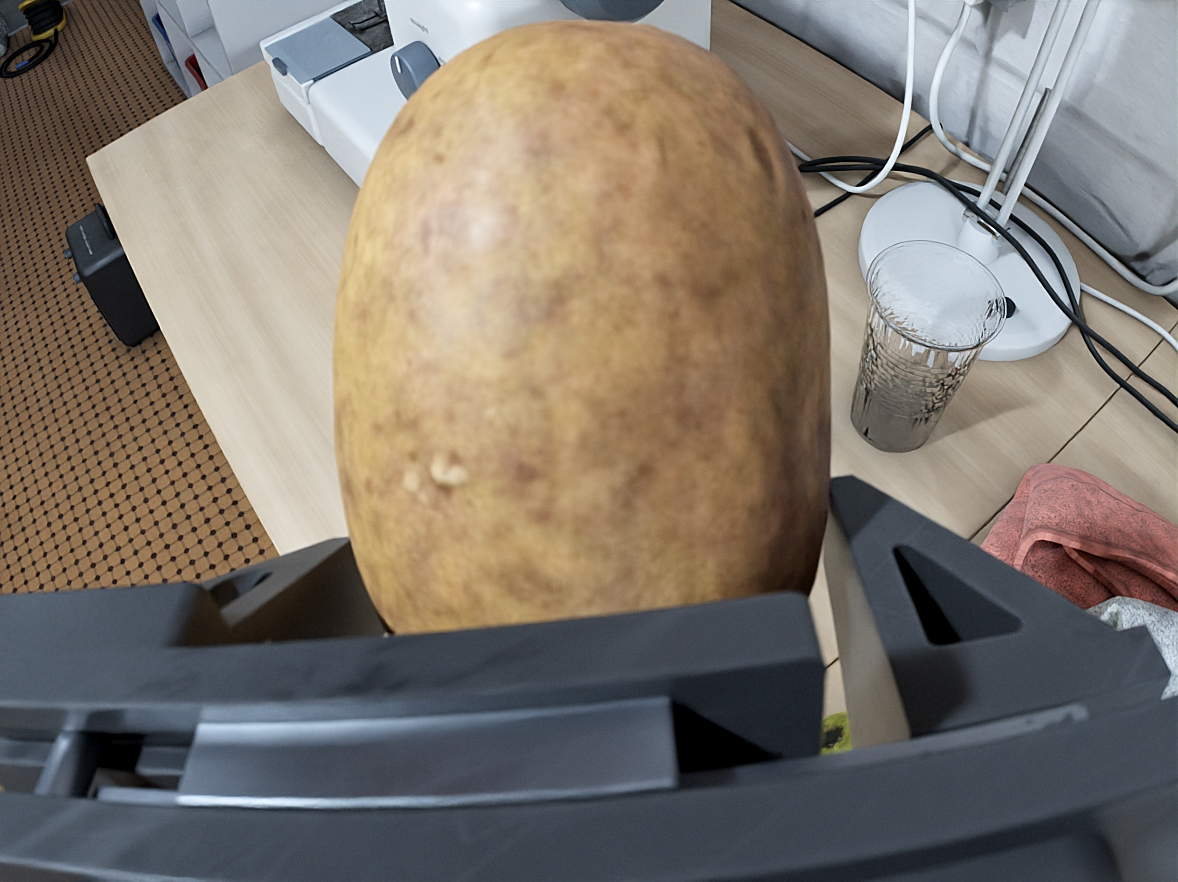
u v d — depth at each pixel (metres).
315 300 0.614
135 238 0.675
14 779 0.078
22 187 1.968
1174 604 0.399
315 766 0.064
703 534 0.092
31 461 1.469
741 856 0.050
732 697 0.065
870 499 0.114
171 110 0.780
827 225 0.622
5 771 0.077
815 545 0.106
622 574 0.091
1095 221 0.630
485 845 0.054
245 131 0.742
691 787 0.064
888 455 0.514
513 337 0.086
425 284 0.089
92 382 1.562
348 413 0.101
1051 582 0.398
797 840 0.050
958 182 0.619
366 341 0.096
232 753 0.066
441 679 0.066
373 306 0.094
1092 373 0.537
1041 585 0.094
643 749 0.061
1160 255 0.588
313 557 0.114
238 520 1.372
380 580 0.103
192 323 0.613
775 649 0.063
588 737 0.063
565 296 0.085
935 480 0.502
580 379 0.086
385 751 0.064
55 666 0.073
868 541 0.107
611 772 0.060
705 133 0.090
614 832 0.053
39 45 2.430
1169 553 0.414
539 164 0.085
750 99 0.098
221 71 1.429
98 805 0.059
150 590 0.080
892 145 0.671
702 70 0.094
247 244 0.655
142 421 1.498
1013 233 0.583
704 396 0.089
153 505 1.398
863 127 0.685
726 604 0.068
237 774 0.064
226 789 0.063
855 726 0.113
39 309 1.695
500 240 0.086
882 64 0.738
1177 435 0.505
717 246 0.088
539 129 0.086
